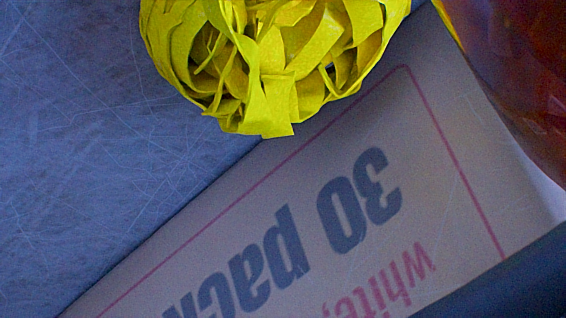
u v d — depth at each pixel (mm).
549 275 60
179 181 345
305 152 325
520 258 62
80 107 308
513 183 271
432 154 292
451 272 275
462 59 295
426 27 307
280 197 327
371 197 303
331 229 309
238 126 271
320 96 287
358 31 271
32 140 313
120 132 320
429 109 298
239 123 267
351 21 267
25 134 310
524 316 63
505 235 267
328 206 313
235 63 270
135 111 315
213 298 332
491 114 282
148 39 276
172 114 321
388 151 304
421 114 299
